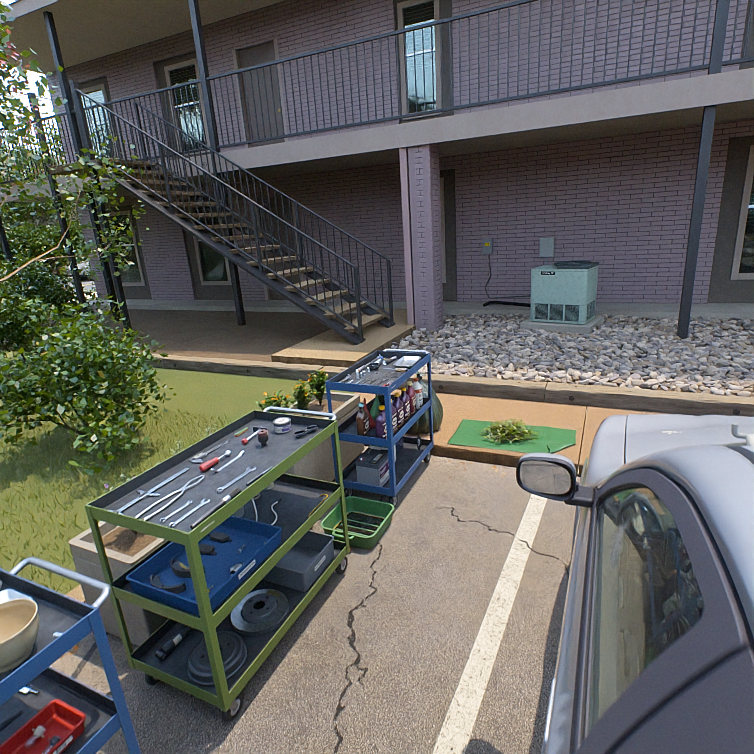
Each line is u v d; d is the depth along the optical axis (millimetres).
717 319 6396
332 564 2422
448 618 2269
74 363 3625
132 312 10868
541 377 4671
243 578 1897
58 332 4092
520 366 5112
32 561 1496
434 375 5007
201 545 2102
